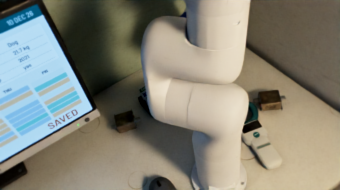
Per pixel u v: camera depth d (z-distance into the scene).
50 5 0.779
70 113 0.769
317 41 0.813
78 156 0.886
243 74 0.980
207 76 0.490
